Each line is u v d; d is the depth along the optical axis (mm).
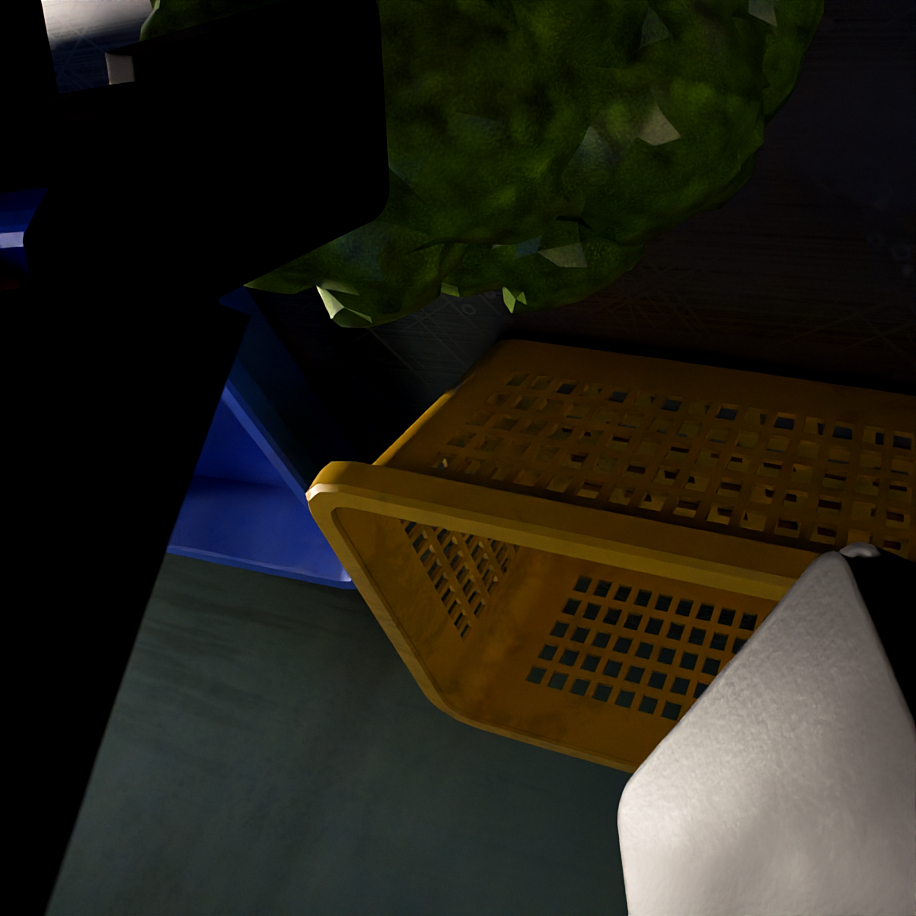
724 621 534
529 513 331
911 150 282
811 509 324
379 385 489
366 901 550
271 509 604
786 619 72
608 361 396
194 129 113
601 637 607
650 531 316
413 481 351
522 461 364
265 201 124
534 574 512
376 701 628
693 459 349
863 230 311
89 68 391
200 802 621
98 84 396
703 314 368
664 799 78
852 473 331
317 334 476
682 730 79
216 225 120
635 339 393
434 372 463
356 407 512
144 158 106
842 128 286
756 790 68
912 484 323
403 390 484
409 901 543
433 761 591
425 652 460
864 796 58
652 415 369
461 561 461
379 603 423
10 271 521
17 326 81
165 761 648
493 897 531
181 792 630
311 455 506
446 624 467
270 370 478
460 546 456
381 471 357
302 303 461
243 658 680
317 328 472
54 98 107
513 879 533
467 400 394
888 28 256
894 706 58
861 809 58
